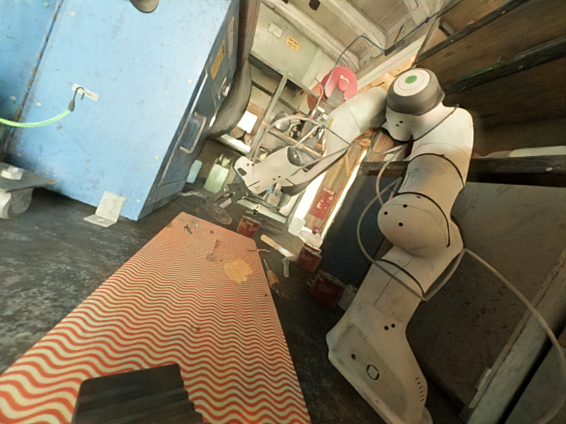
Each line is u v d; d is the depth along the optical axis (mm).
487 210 539
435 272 430
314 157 1899
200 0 509
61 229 431
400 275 425
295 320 507
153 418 194
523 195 489
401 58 1704
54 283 309
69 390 207
